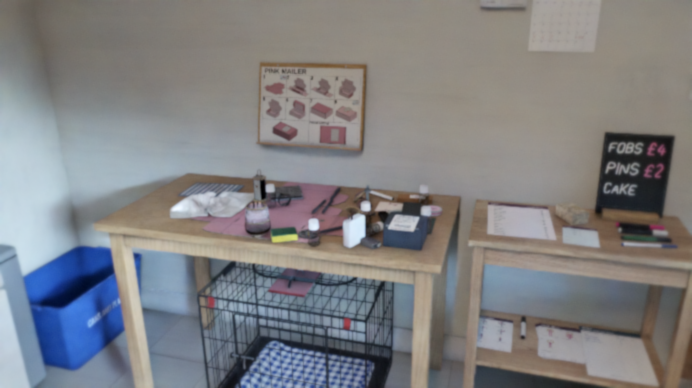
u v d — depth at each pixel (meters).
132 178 2.530
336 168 2.210
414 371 1.713
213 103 2.277
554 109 1.895
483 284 2.189
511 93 1.919
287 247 1.665
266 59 2.145
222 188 2.187
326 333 1.807
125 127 2.447
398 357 2.355
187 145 2.382
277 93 2.142
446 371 2.262
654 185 1.799
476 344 1.829
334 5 1.998
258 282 2.514
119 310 2.502
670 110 1.791
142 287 2.723
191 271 2.609
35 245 2.497
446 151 2.055
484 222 1.827
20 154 2.377
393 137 2.097
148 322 2.638
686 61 1.733
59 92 2.490
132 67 2.335
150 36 2.261
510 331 2.013
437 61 1.957
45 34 2.409
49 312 2.172
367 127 2.115
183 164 2.421
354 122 2.067
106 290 2.385
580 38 1.795
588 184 1.944
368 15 1.975
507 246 1.668
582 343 1.938
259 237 1.727
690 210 1.873
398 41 1.974
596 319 2.099
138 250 2.663
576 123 1.889
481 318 2.098
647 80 1.782
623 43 1.767
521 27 1.840
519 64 1.880
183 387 2.189
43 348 2.284
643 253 1.591
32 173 2.447
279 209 1.958
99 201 2.634
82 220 2.706
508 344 1.938
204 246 1.813
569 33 1.800
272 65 2.135
